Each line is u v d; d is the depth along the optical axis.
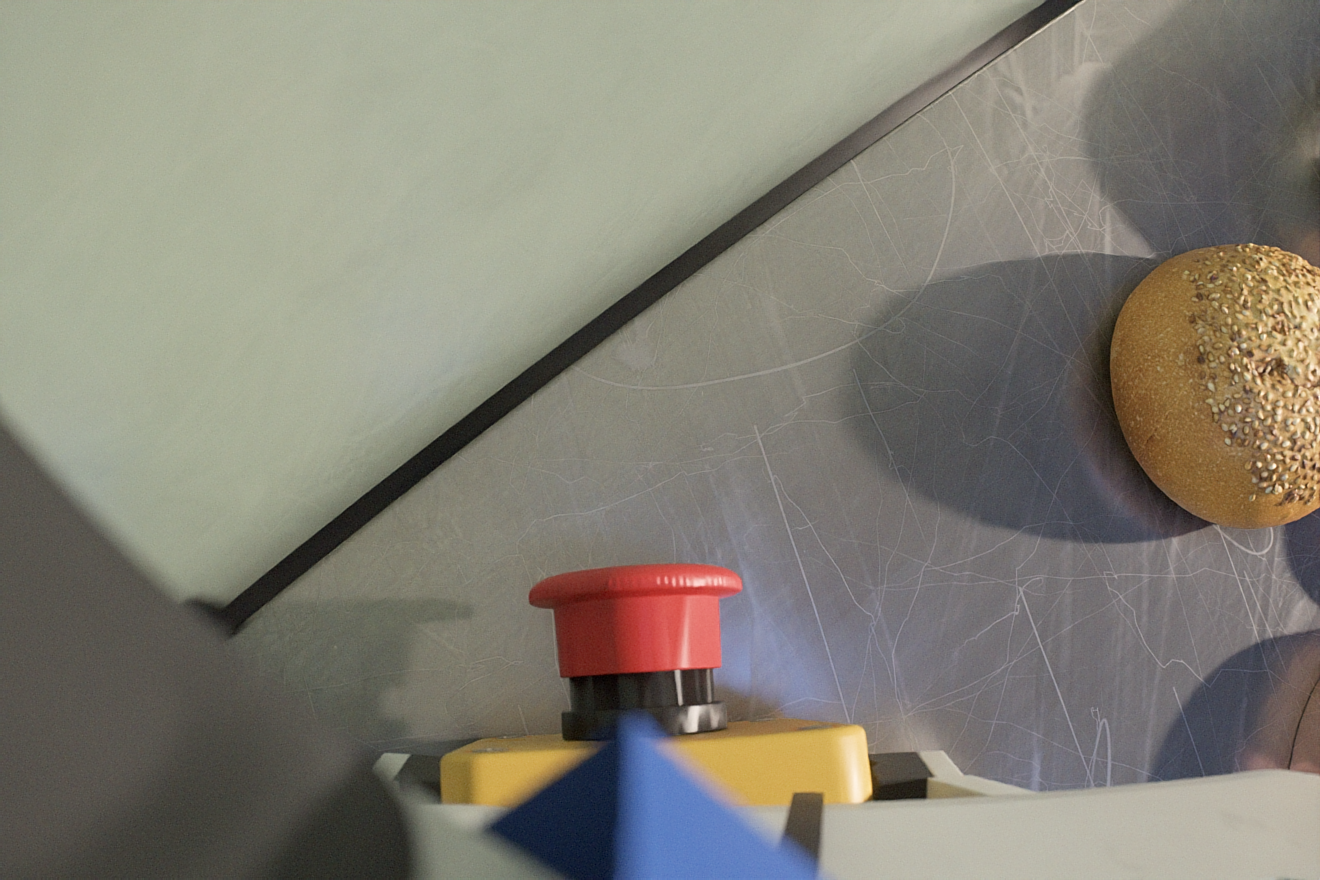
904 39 0.225
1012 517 0.249
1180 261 0.245
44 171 0.078
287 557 0.237
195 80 0.084
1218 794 0.132
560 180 0.165
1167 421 0.234
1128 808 0.130
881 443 0.249
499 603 0.235
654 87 0.158
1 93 0.067
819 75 0.208
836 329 0.253
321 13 0.089
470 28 0.109
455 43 0.110
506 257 0.178
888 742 0.237
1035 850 0.120
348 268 0.139
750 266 0.253
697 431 0.245
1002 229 0.262
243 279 0.121
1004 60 0.271
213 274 0.114
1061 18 0.276
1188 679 0.247
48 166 0.078
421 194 0.136
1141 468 0.255
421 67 0.109
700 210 0.235
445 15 0.104
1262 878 0.106
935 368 0.254
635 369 0.246
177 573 0.190
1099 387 0.257
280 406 0.162
